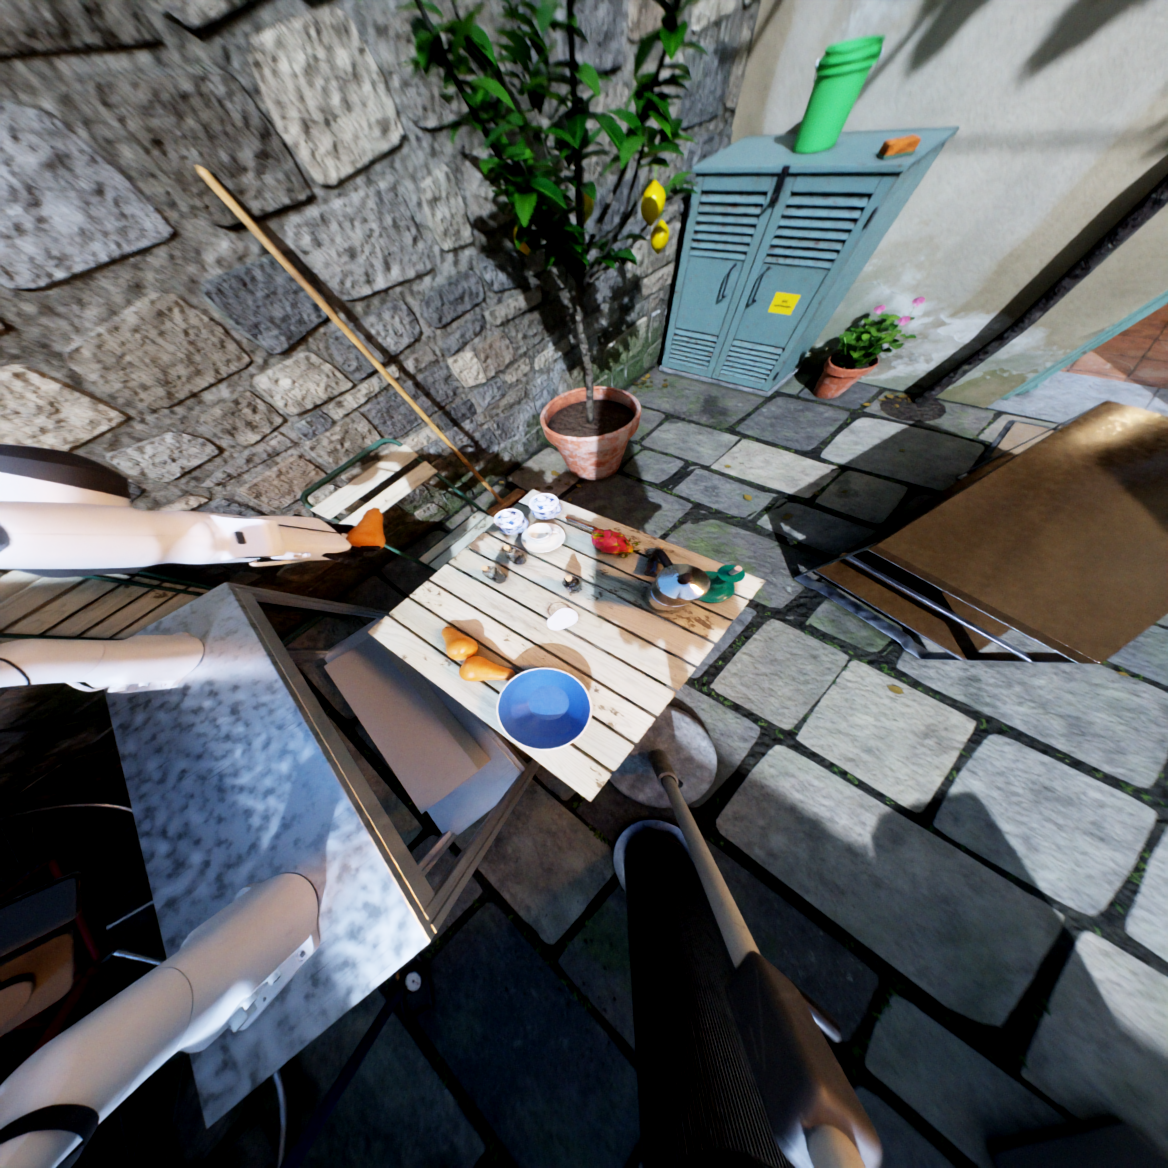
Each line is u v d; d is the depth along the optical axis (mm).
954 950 820
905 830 933
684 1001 512
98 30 458
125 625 972
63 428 680
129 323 645
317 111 621
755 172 1115
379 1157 801
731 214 1254
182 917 490
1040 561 820
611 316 1523
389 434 1190
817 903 893
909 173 1017
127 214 566
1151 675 1013
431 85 690
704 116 1146
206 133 560
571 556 725
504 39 718
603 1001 866
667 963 578
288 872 497
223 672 678
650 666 592
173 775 593
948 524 899
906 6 908
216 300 698
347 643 1318
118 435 744
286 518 449
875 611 1217
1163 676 1008
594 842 1023
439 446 1378
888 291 1409
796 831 966
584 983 885
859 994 810
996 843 895
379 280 858
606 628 637
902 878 891
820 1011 333
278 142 614
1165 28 775
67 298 586
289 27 548
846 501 1445
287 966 440
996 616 800
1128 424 959
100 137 510
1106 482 888
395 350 1001
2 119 457
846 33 985
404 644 684
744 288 1429
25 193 500
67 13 439
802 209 1140
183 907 496
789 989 306
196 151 565
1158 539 804
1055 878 850
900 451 1525
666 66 558
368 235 785
